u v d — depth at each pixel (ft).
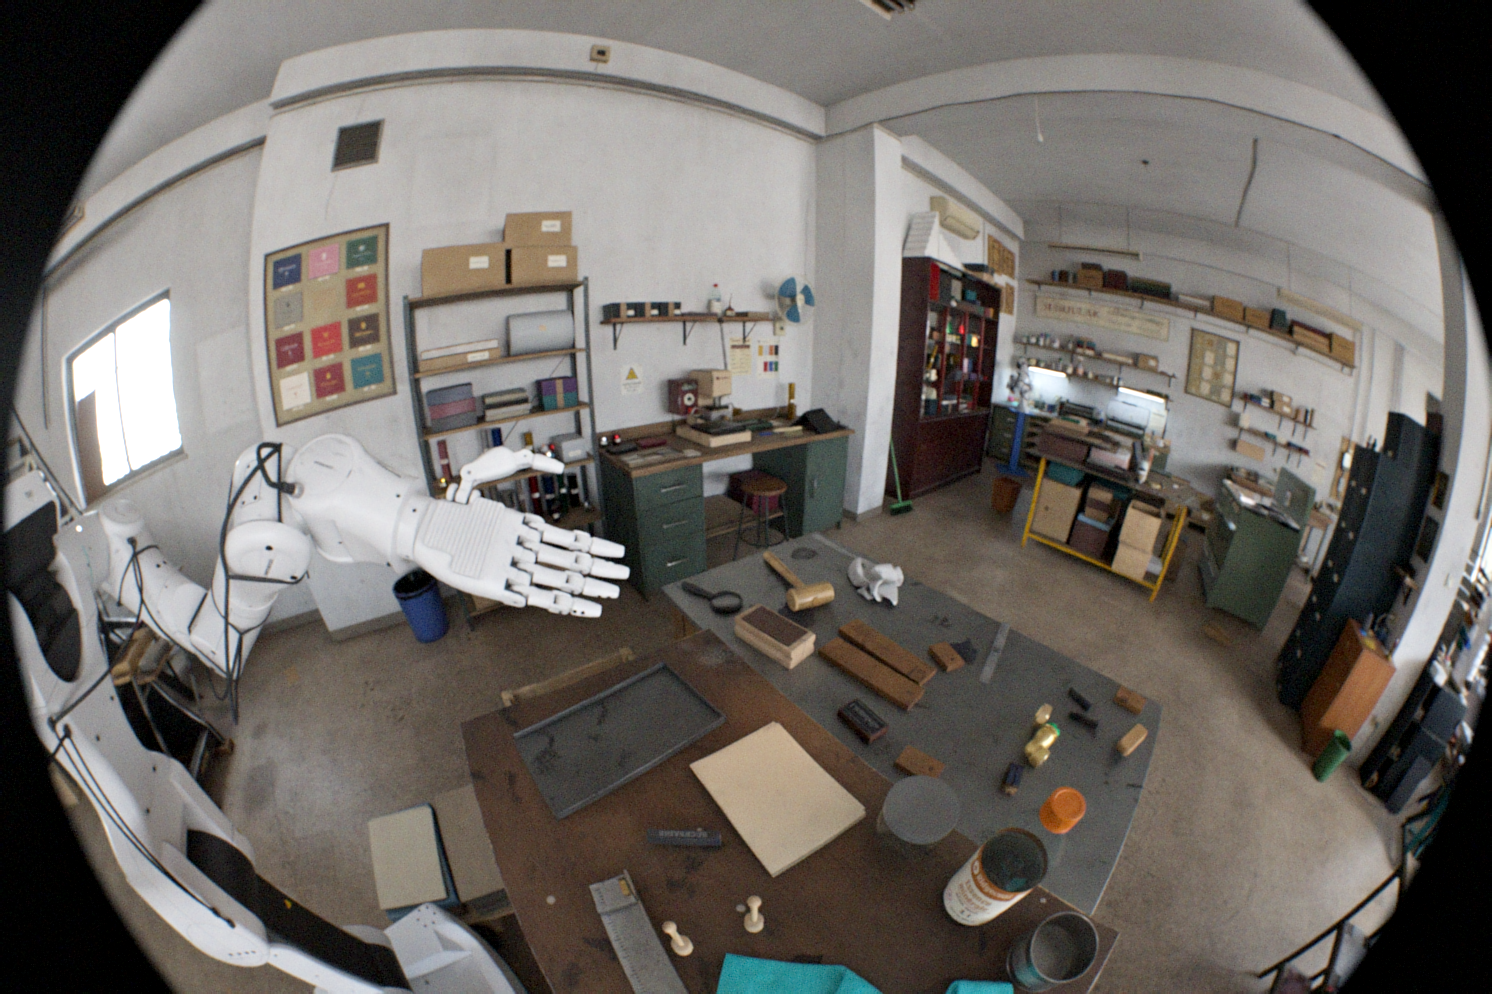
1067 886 1.229
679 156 7.637
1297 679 3.518
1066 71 3.951
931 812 1.228
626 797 1.633
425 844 2.744
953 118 6.869
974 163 10.776
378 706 5.094
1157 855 2.757
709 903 1.203
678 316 8.549
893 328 10.686
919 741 2.278
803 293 10.278
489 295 6.271
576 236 7.161
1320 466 6.917
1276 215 3.989
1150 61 2.438
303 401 4.792
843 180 9.296
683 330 9.400
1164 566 7.496
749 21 4.923
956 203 12.445
